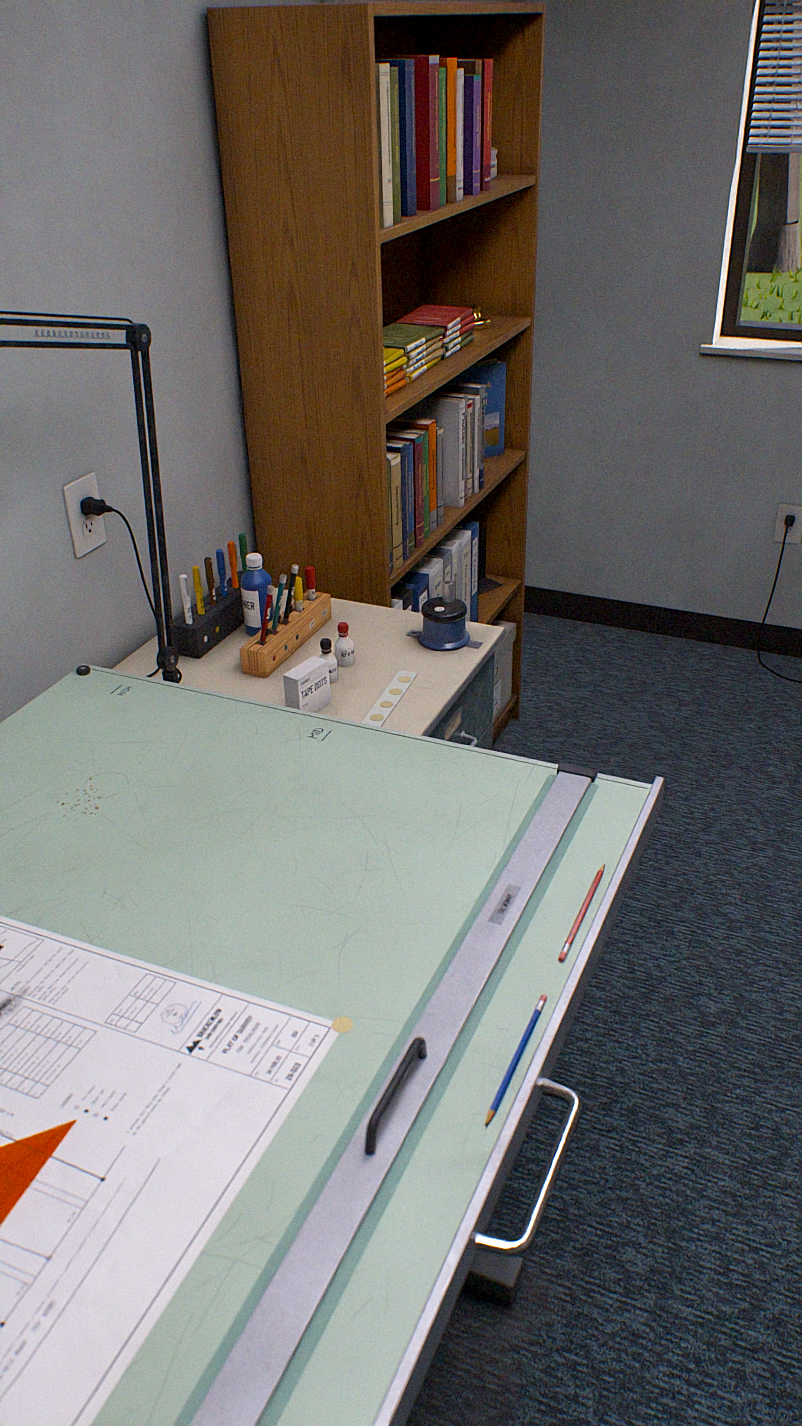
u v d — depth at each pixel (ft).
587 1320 6.106
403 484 7.679
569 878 4.429
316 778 5.050
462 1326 6.092
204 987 3.966
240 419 7.472
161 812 4.855
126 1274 3.060
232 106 6.461
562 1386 5.815
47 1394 2.795
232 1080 3.612
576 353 11.683
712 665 12.199
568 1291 6.247
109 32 5.670
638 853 4.613
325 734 5.360
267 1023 3.815
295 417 7.274
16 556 5.779
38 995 3.950
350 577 7.703
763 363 11.008
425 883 4.421
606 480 12.213
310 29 6.090
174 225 6.442
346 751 5.231
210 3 6.356
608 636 12.816
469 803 4.865
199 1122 3.477
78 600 6.299
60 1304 2.992
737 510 11.804
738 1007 8.003
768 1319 6.091
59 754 5.259
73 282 5.777
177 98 6.252
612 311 11.337
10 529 5.702
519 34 8.372
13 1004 3.916
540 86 8.487
